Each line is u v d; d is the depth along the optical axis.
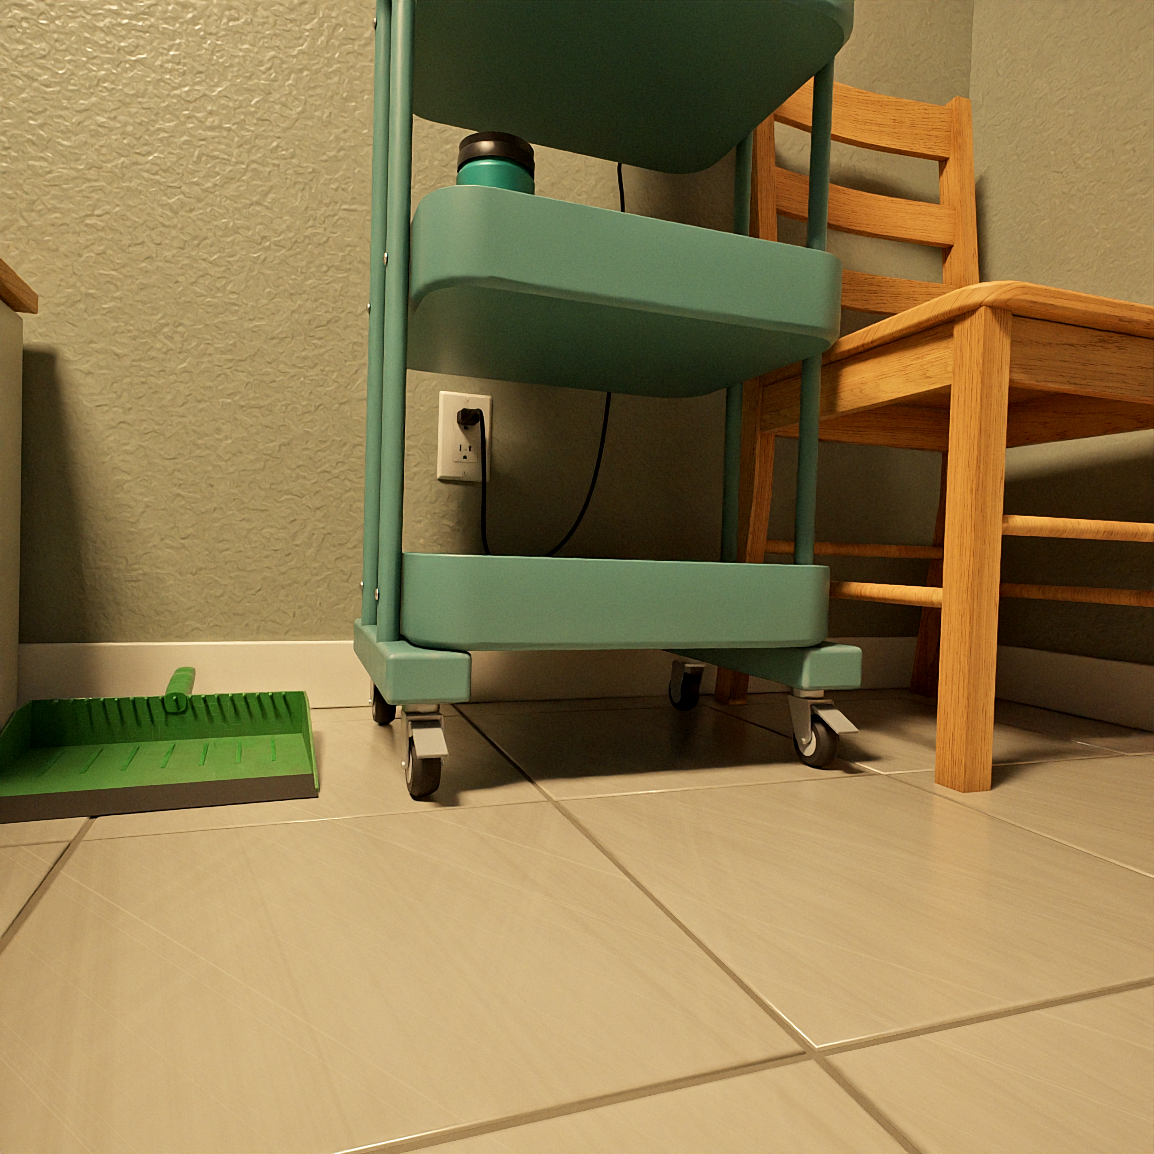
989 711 0.700
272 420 0.946
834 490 1.226
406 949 0.391
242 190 0.927
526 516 1.057
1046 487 1.141
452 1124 0.274
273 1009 0.338
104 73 0.876
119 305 0.888
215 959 0.377
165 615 0.913
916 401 1.087
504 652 1.041
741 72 0.805
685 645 0.688
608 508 1.098
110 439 0.889
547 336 0.754
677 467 1.132
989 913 0.454
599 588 0.654
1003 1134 0.278
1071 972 0.391
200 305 0.915
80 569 0.883
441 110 0.890
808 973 0.381
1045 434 1.028
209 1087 0.289
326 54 0.953
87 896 0.440
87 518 0.884
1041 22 1.170
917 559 1.286
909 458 1.274
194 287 0.913
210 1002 0.342
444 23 0.745
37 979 0.357
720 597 0.694
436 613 0.622
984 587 0.693
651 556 1.123
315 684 0.961
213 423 0.924
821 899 0.464
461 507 1.027
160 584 0.910
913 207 1.150
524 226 0.622
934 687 1.195
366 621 0.817
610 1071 0.304
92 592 0.888
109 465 0.889
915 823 0.607
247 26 0.923
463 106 0.881
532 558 0.634
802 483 0.821
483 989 0.358
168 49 0.897
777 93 0.839
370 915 0.426
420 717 0.632
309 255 0.954
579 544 1.085
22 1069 0.297
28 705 0.722
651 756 0.783
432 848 0.524
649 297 0.661
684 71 0.806
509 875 0.484
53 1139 0.263
